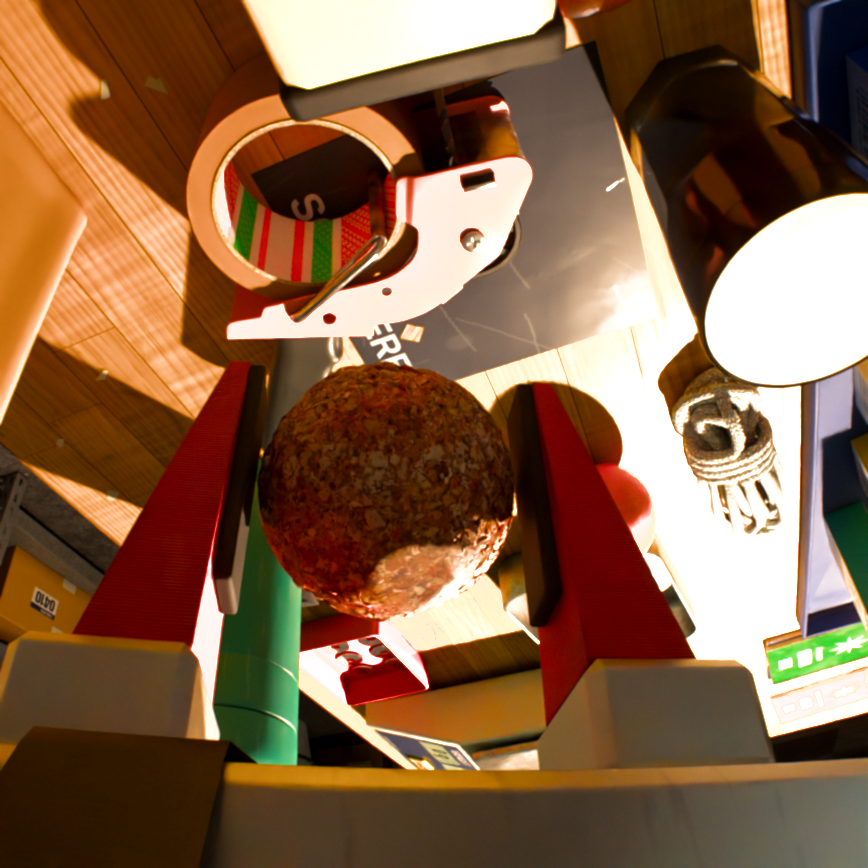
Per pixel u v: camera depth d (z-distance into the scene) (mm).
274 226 358
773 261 242
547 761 80
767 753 65
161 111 329
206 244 319
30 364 433
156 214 369
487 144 317
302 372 395
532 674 752
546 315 434
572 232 393
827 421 516
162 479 83
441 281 337
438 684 793
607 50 323
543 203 380
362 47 159
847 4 306
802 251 240
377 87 170
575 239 397
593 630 75
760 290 251
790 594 709
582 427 508
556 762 77
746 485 508
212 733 76
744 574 671
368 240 319
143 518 79
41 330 416
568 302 428
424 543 85
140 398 461
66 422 471
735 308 257
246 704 397
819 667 823
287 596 462
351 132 287
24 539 1862
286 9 145
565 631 81
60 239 334
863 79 313
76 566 1988
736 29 317
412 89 172
